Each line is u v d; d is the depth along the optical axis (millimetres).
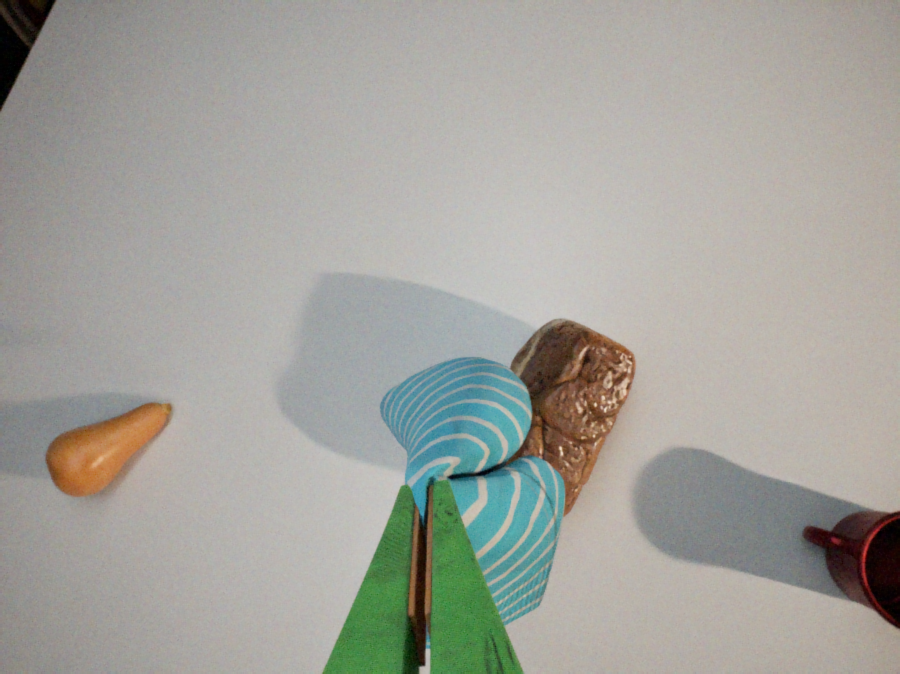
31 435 701
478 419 192
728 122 649
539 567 227
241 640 624
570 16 698
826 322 598
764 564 567
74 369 708
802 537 566
